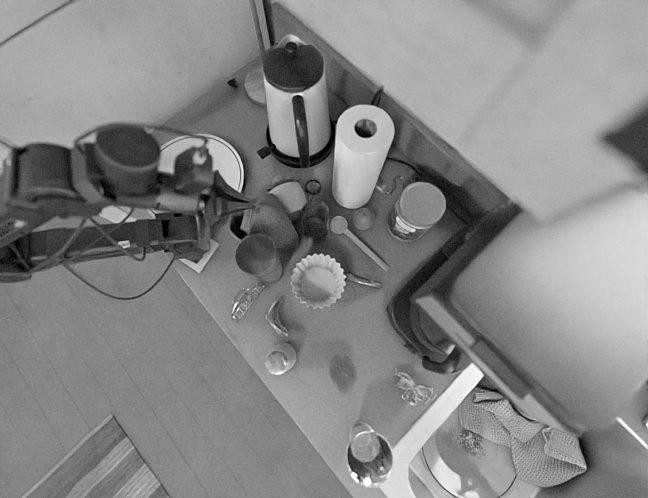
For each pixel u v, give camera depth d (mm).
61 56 529
